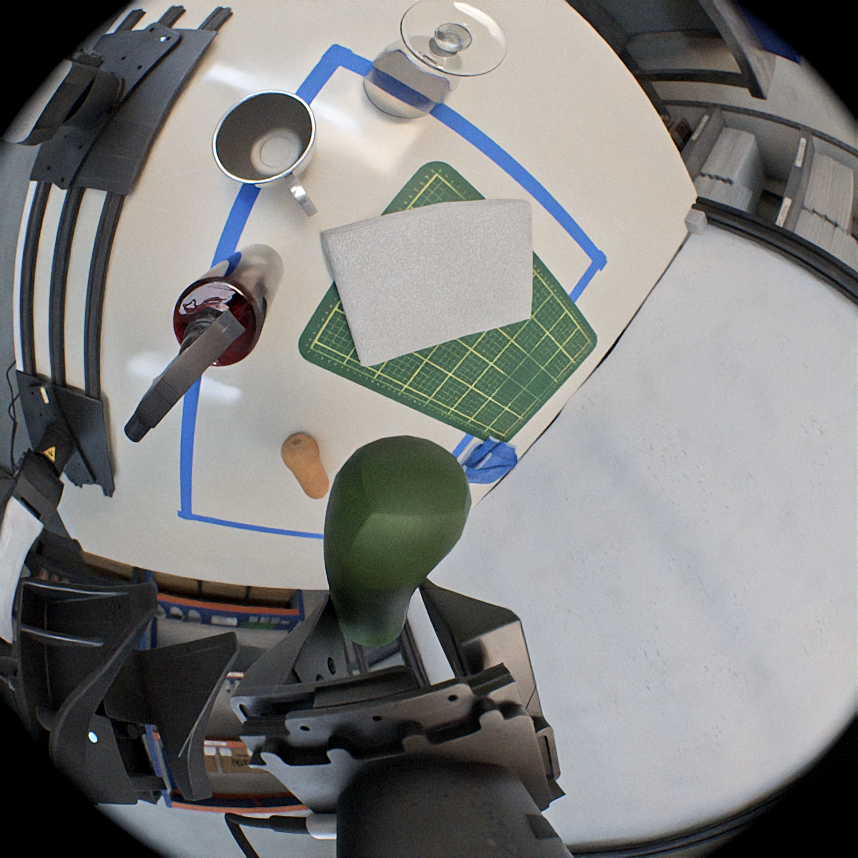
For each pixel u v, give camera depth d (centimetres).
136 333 25.9
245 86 14.6
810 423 22.8
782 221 33.3
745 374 33.6
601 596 45.3
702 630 29.0
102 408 26.4
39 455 18.1
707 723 18.7
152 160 15.2
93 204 13.9
